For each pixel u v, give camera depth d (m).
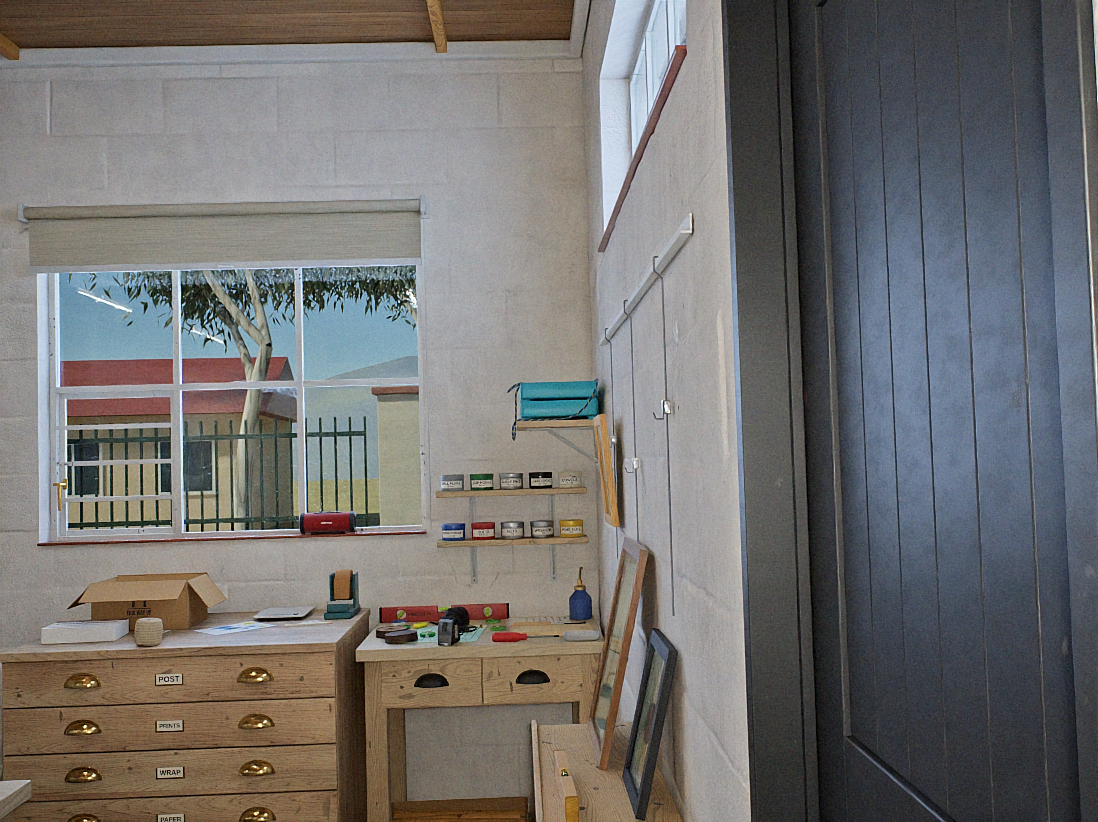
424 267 3.734
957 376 0.848
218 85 3.807
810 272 1.231
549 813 1.884
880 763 1.046
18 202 3.770
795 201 1.292
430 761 3.726
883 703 1.044
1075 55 0.504
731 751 1.398
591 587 3.770
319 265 3.748
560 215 3.826
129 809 3.004
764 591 1.270
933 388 0.897
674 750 1.936
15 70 3.791
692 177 1.595
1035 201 0.714
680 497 1.794
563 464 3.788
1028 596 0.739
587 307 3.818
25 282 3.759
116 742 3.011
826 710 1.215
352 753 3.297
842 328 1.142
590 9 3.438
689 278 1.648
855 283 1.095
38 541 3.725
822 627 1.222
